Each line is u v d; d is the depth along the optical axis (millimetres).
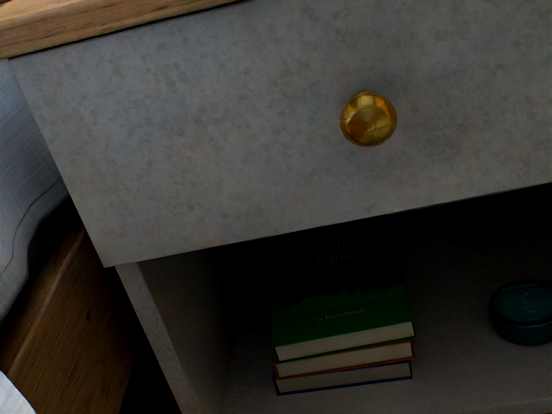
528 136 449
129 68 435
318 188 475
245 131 455
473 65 426
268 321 776
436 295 743
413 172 466
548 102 437
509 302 668
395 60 426
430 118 445
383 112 411
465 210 863
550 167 460
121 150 465
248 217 488
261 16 415
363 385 660
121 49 429
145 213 490
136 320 679
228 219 490
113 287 641
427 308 729
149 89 442
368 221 774
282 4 411
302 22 416
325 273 713
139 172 473
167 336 574
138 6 405
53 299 529
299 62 429
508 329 649
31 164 547
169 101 446
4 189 509
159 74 436
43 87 444
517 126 446
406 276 783
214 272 749
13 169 528
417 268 790
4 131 529
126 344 645
